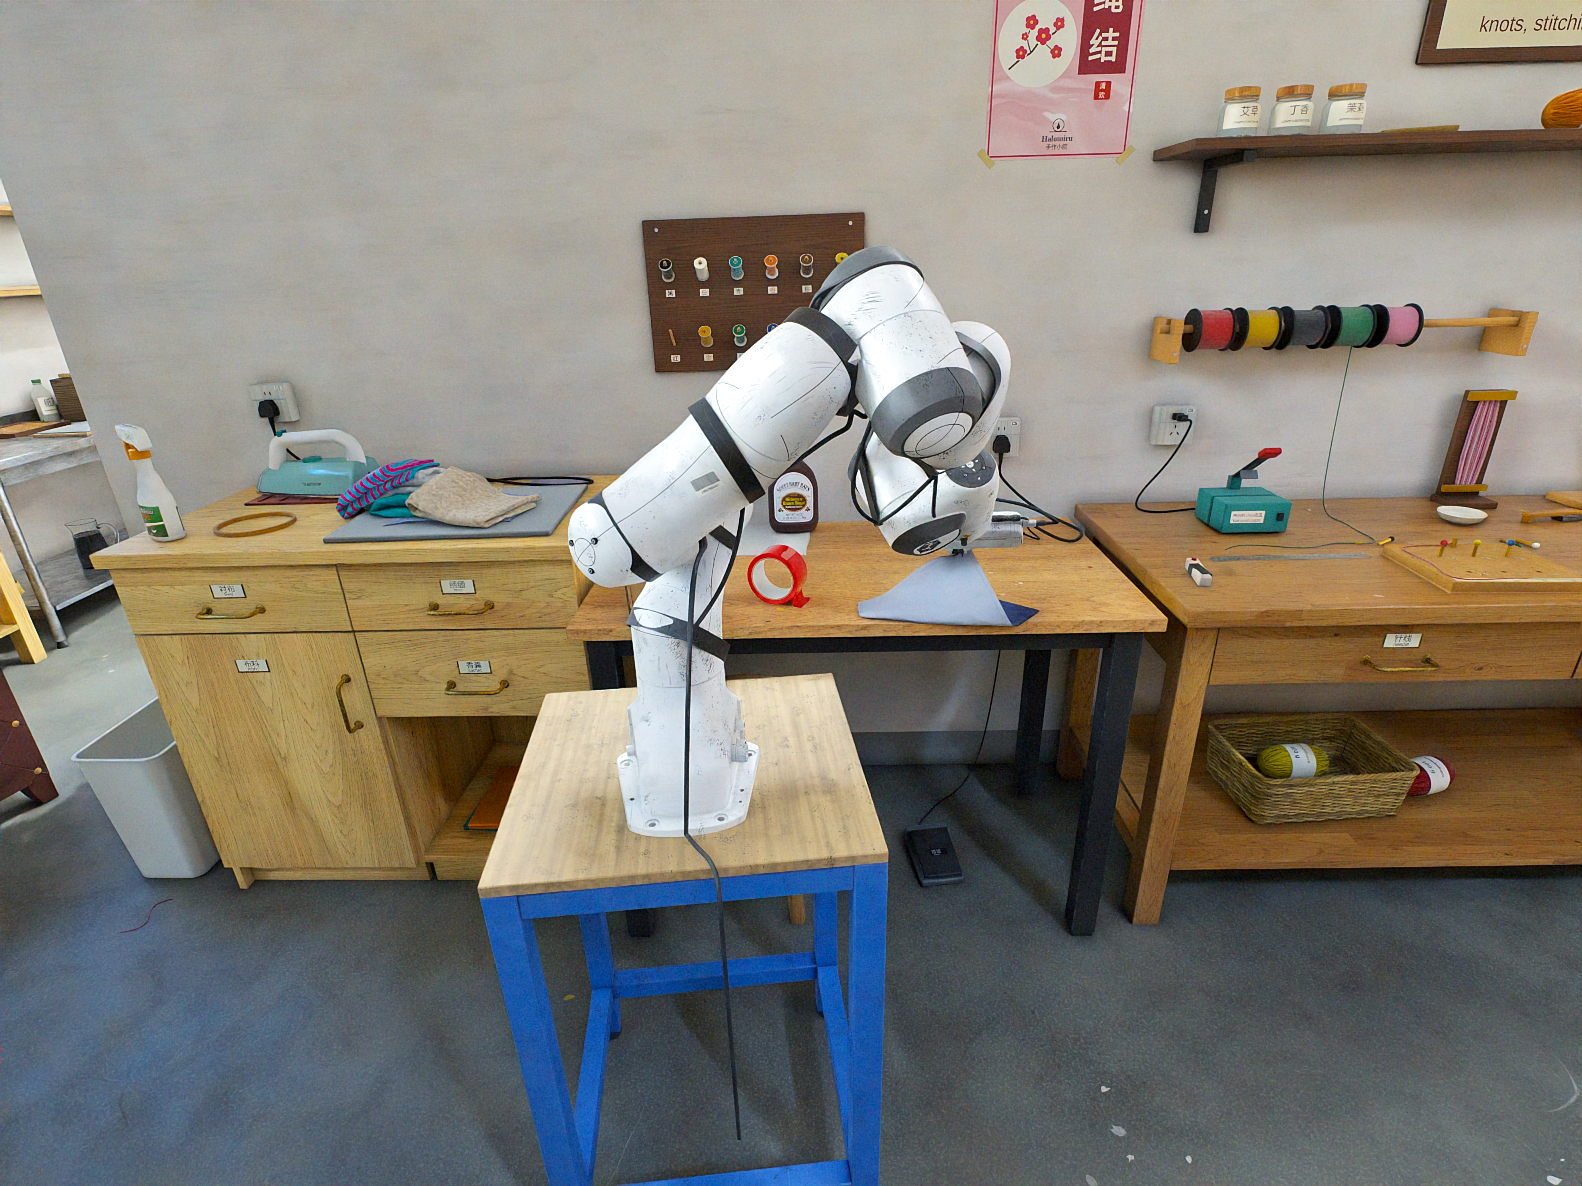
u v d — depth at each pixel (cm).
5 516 294.6
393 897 184.9
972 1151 128.4
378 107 166.2
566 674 161.0
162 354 187.5
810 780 101.2
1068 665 213.2
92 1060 147.7
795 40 159.6
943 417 71.3
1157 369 182.6
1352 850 164.8
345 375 188.3
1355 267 172.9
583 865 88.1
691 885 88.2
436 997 159.1
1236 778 178.0
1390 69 158.4
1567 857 160.6
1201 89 160.8
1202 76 159.9
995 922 172.5
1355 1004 150.6
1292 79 159.6
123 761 176.1
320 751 170.1
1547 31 153.9
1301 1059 140.8
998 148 166.0
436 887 187.5
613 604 149.3
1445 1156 124.6
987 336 80.8
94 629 332.7
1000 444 184.7
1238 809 178.1
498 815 191.2
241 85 165.2
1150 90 161.2
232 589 155.5
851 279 75.7
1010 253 174.0
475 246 176.4
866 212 171.6
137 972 166.6
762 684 124.3
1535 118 160.8
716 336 181.2
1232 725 189.0
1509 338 170.4
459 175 170.9
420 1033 151.6
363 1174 127.8
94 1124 136.3
